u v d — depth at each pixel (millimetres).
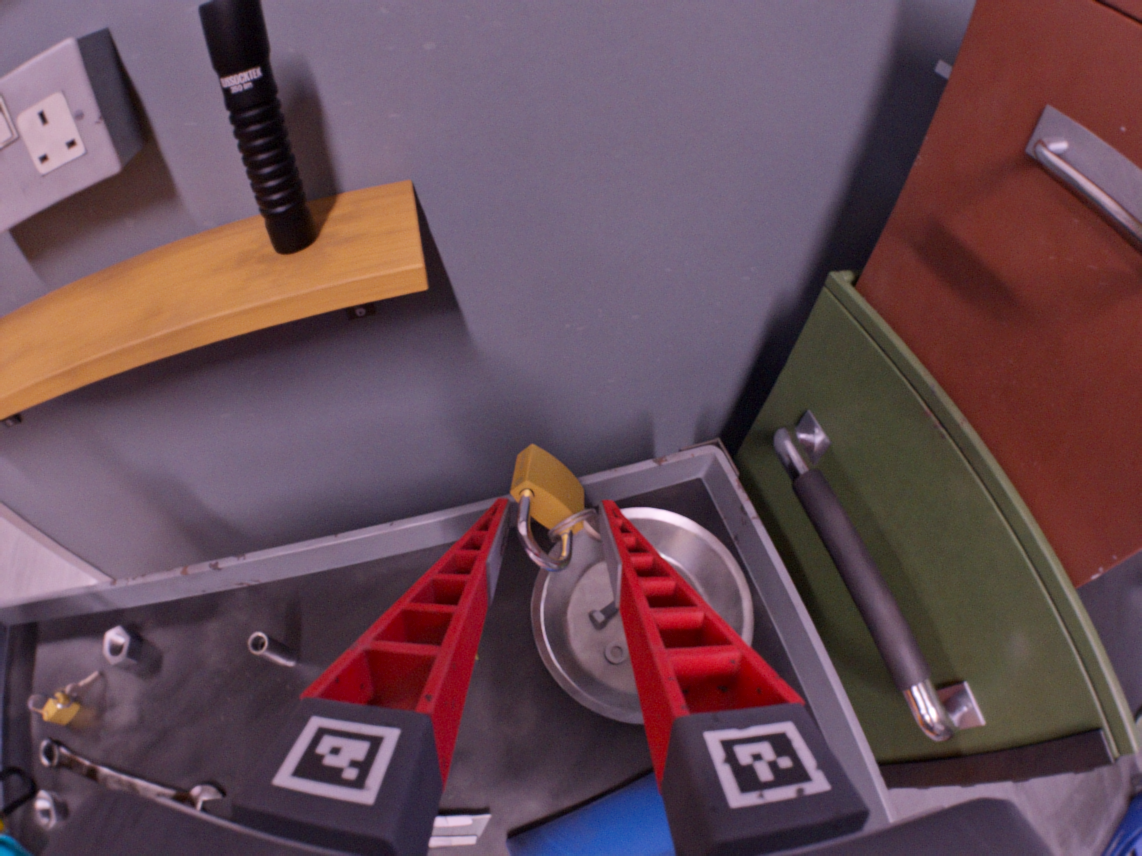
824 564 480
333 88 229
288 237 230
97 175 169
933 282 300
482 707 294
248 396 392
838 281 380
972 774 276
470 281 383
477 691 301
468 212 332
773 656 321
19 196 147
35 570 1007
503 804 257
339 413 450
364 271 228
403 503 613
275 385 394
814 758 51
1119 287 161
